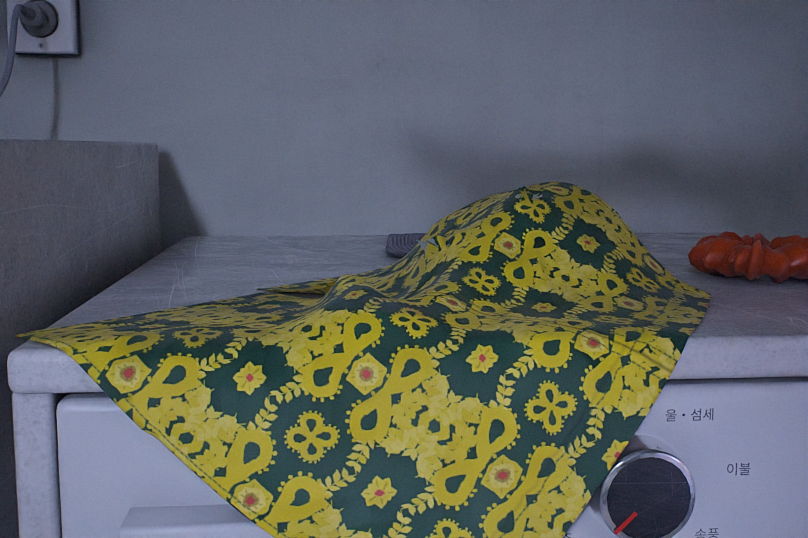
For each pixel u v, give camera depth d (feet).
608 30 3.553
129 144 2.811
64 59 3.390
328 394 1.454
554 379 1.488
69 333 1.537
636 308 1.739
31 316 1.848
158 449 1.477
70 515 1.477
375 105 3.510
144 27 3.401
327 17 3.454
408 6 3.476
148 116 3.441
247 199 3.511
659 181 3.645
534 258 1.836
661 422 1.547
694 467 1.562
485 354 1.493
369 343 1.492
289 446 1.420
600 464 1.480
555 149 3.592
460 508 1.448
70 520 1.478
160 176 3.472
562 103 3.573
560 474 1.471
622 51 3.568
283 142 3.497
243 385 1.436
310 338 1.492
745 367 1.555
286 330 1.529
